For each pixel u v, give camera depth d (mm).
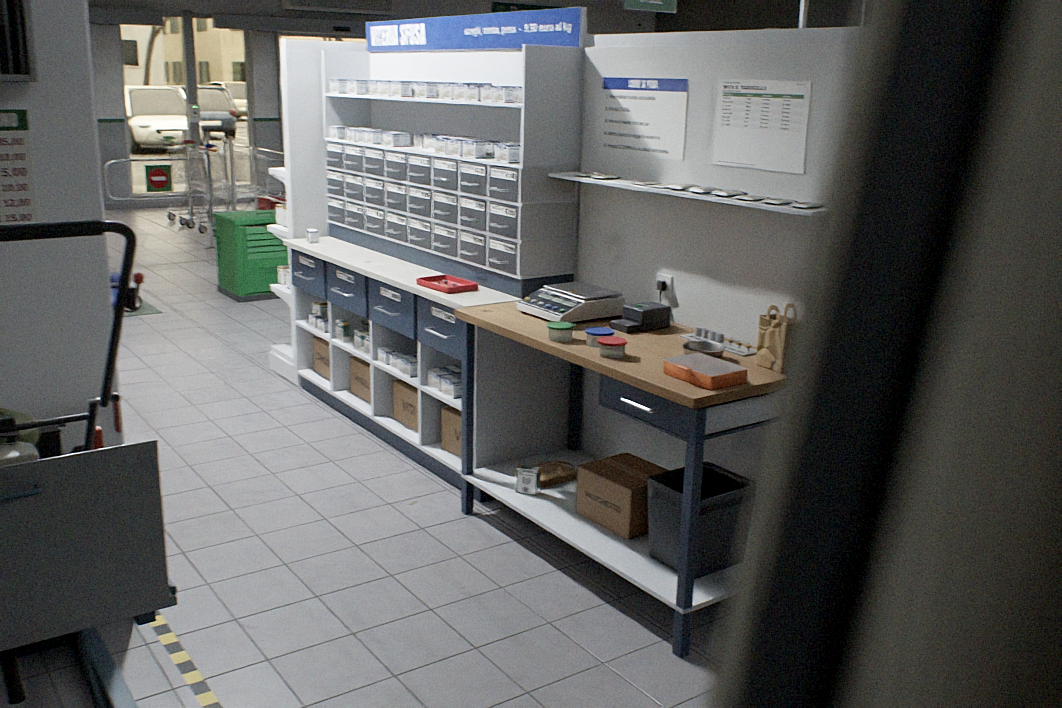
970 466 83
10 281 3068
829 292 101
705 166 3739
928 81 90
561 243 4423
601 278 4364
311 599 3621
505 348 4362
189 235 11619
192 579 3744
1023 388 81
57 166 3069
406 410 5068
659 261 4016
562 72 4204
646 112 3957
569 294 4009
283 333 7325
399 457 4994
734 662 114
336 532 4159
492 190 4402
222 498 4464
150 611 2501
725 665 114
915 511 84
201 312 7908
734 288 3702
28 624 2324
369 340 5175
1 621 2287
